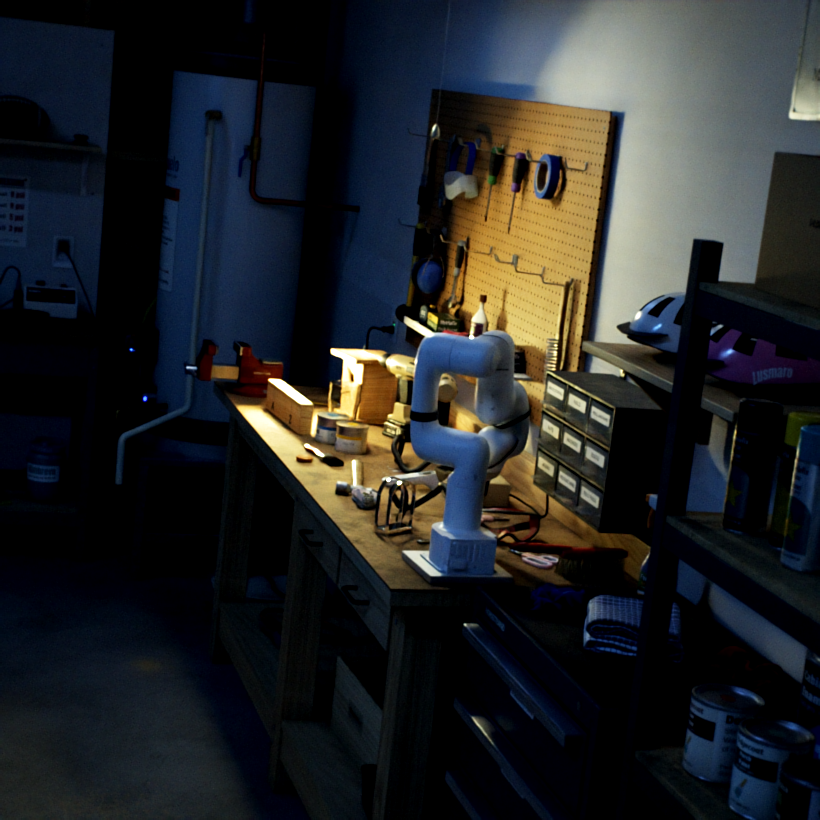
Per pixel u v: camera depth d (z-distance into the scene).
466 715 3.458
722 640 3.355
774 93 3.430
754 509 2.625
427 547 3.914
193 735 5.091
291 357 6.740
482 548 3.669
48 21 6.789
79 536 6.641
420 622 3.654
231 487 5.588
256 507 6.166
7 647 5.656
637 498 3.722
